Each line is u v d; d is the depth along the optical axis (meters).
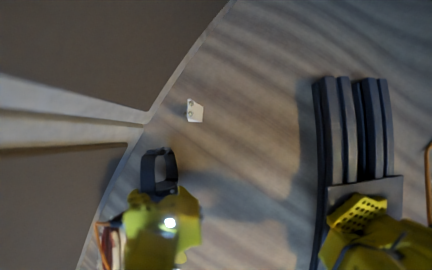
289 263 0.213
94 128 0.153
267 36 0.217
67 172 0.133
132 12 0.098
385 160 0.156
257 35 0.219
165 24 0.136
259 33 0.219
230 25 0.226
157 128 0.247
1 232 0.094
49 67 0.069
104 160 0.186
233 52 0.226
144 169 0.173
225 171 0.230
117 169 0.246
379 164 0.155
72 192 0.154
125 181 0.259
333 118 0.167
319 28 0.202
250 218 0.224
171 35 0.155
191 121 0.237
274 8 0.213
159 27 0.133
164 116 0.245
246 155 0.224
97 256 0.282
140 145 0.253
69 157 0.128
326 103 0.172
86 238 0.263
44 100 0.083
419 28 0.172
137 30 0.115
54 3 0.054
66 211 0.156
